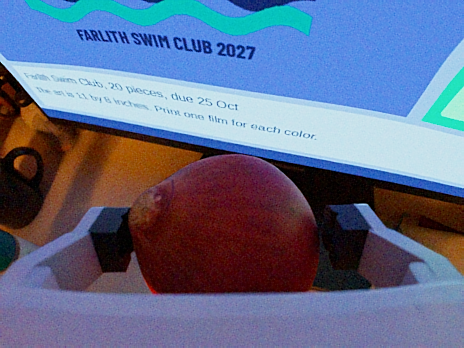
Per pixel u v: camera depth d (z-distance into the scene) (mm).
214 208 86
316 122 212
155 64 201
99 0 161
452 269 69
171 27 169
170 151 414
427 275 68
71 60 219
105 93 250
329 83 176
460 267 299
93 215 97
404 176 245
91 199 386
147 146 420
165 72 206
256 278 83
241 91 203
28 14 182
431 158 212
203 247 82
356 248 92
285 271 86
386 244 83
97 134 435
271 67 177
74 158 418
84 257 88
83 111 289
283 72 178
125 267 96
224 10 150
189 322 51
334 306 53
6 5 180
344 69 164
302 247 92
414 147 207
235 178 93
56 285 73
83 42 197
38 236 366
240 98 210
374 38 140
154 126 280
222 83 200
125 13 166
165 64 198
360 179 271
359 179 272
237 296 57
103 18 173
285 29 151
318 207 346
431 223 329
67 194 392
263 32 156
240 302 55
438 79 148
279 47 162
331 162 256
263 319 51
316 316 51
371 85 169
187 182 92
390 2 120
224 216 85
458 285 56
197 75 200
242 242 83
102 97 257
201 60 186
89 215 97
